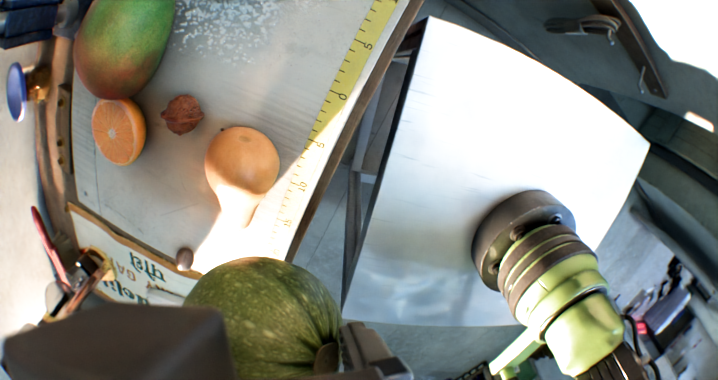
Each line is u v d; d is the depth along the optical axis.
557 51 0.646
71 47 0.181
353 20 0.191
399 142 0.306
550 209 0.305
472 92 0.278
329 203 1.219
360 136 0.929
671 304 2.033
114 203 0.267
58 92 0.193
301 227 0.332
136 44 0.132
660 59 0.263
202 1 0.171
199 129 0.230
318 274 1.439
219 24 0.184
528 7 0.521
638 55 0.309
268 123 0.231
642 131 0.994
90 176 0.245
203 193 0.264
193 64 0.199
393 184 0.332
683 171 0.699
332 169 0.295
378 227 0.364
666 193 0.804
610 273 1.666
